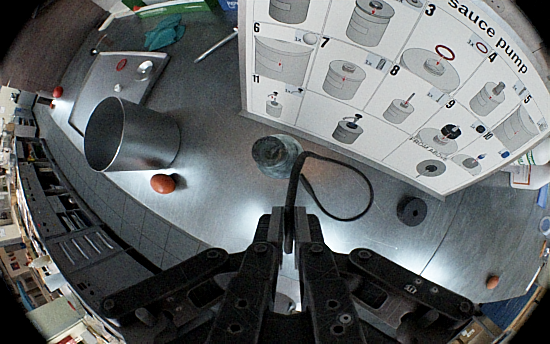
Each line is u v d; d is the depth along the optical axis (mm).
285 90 248
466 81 110
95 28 409
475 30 59
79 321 484
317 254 67
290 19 147
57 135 1644
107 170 211
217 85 338
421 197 297
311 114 271
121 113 274
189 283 51
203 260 63
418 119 189
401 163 274
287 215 104
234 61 335
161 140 286
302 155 132
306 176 322
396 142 242
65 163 1581
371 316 1159
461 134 165
